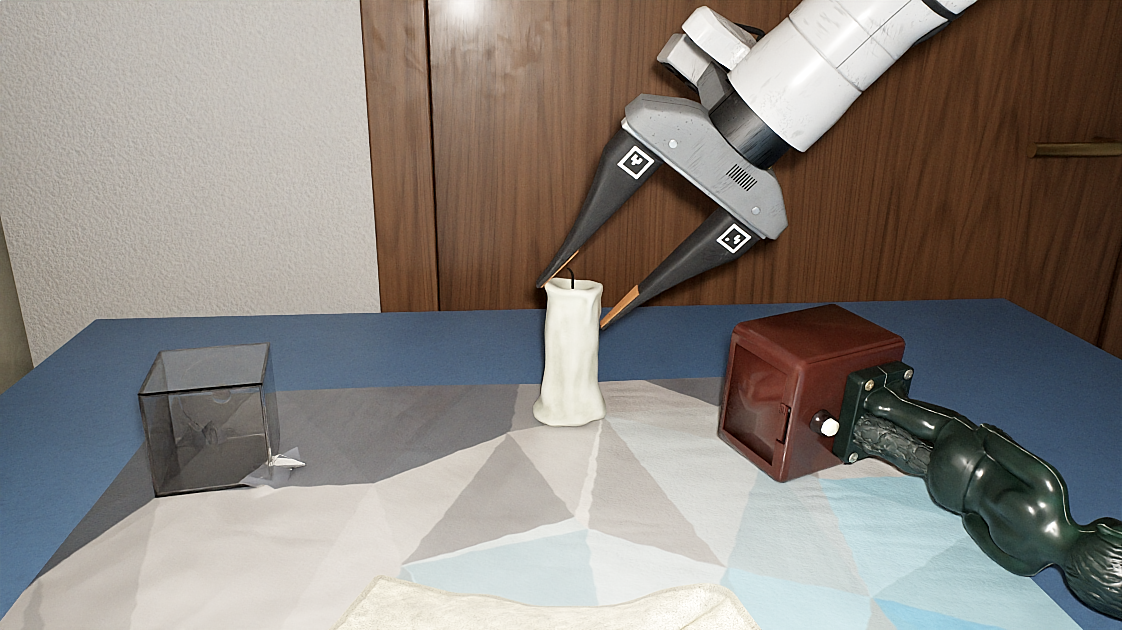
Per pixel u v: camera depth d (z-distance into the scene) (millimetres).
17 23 883
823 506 565
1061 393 745
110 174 944
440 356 808
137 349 817
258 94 935
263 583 483
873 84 1005
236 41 914
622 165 580
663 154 571
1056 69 1027
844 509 562
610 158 579
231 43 914
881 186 1049
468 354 814
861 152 1031
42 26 887
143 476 593
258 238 987
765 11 961
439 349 825
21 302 979
